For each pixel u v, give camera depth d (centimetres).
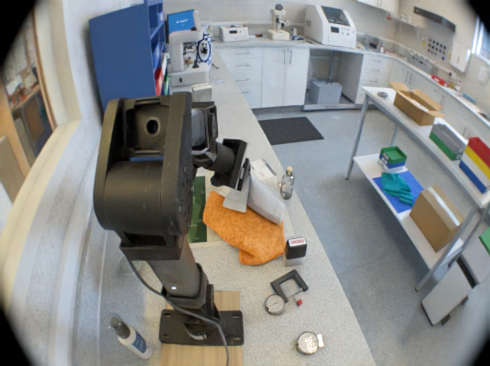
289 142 273.3
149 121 23.8
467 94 226.5
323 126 305.1
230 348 45.2
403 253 168.8
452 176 108.6
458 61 219.0
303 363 44.0
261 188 66.8
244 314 52.6
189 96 22.2
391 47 354.3
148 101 21.9
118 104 20.8
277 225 70.3
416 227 155.2
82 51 55.0
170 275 28.7
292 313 52.8
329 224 191.7
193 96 127.2
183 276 29.1
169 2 246.3
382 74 317.9
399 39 334.9
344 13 269.0
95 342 41.6
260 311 53.2
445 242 133.8
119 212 19.1
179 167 19.7
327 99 331.2
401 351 113.7
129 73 66.4
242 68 270.6
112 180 19.2
